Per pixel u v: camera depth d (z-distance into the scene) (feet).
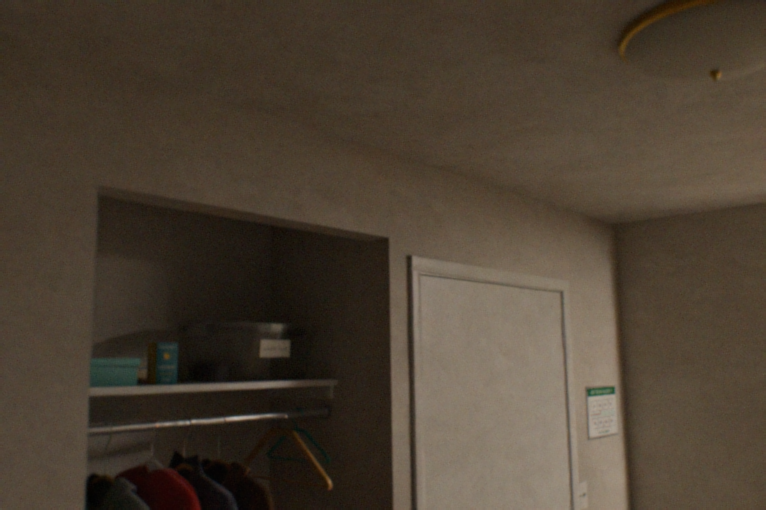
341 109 6.544
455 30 5.015
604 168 8.698
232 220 8.648
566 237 10.896
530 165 8.516
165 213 7.965
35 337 4.855
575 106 6.555
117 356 7.360
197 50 5.270
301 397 8.330
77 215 5.168
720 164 8.592
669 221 11.680
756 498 10.433
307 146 6.982
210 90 6.043
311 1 4.583
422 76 5.815
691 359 11.234
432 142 7.568
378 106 6.481
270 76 5.768
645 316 11.783
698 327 11.213
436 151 7.894
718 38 4.648
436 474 7.931
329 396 8.027
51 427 4.870
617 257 12.202
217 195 6.115
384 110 6.586
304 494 8.221
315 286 8.449
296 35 5.055
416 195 8.203
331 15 4.772
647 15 4.766
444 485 8.016
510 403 9.219
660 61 4.986
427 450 7.859
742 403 10.686
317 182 7.032
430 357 8.075
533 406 9.638
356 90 6.093
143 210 7.764
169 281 7.910
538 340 9.927
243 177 6.347
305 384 7.676
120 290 7.463
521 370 9.507
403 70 5.690
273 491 8.574
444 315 8.358
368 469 7.622
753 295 10.736
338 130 7.132
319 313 8.358
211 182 6.083
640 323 11.826
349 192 7.363
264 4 4.612
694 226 11.409
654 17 4.722
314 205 6.967
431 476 7.862
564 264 10.752
